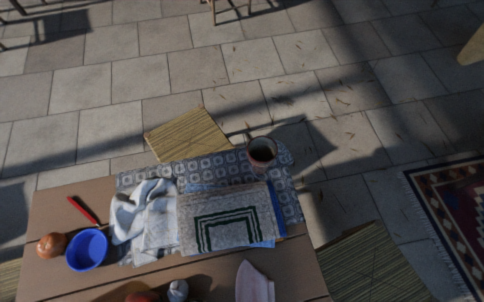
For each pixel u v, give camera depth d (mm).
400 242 1293
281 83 1756
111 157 1511
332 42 1932
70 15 2084
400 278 898
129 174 770
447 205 1370
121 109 1666
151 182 729
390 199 1391
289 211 721
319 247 1195
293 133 1578
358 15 2068
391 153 1515
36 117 1641
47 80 1778
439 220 1335
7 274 911
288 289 637
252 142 700
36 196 746
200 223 677
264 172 764
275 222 677
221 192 720
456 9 2083
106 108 1670
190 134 1161
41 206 733
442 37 1945
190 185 752
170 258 669
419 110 1651
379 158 1500
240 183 760
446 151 1519
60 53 1894
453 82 1751
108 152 1526
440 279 1220
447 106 1663
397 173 1457
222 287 639
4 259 1268
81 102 1693
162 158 1108
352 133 1577
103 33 1990
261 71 1806
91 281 647
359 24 2020
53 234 654
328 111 1651
